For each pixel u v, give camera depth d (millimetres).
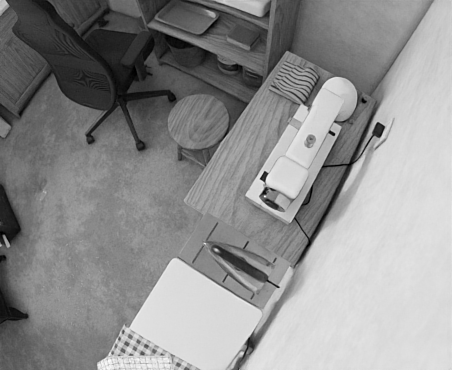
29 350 1602
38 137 1997
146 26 1676
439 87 490
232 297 879
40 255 1777
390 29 1135
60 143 1976
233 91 1946
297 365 462
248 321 860
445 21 593
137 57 1340
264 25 1187
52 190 1889
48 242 1800
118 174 1906
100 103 1527
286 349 579
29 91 1979
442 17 637
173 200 1858
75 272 1751
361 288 424
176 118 1488
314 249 955
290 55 1237
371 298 370
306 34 1515
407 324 250
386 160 672
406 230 381
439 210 311
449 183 314
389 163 634
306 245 1044
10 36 1501
